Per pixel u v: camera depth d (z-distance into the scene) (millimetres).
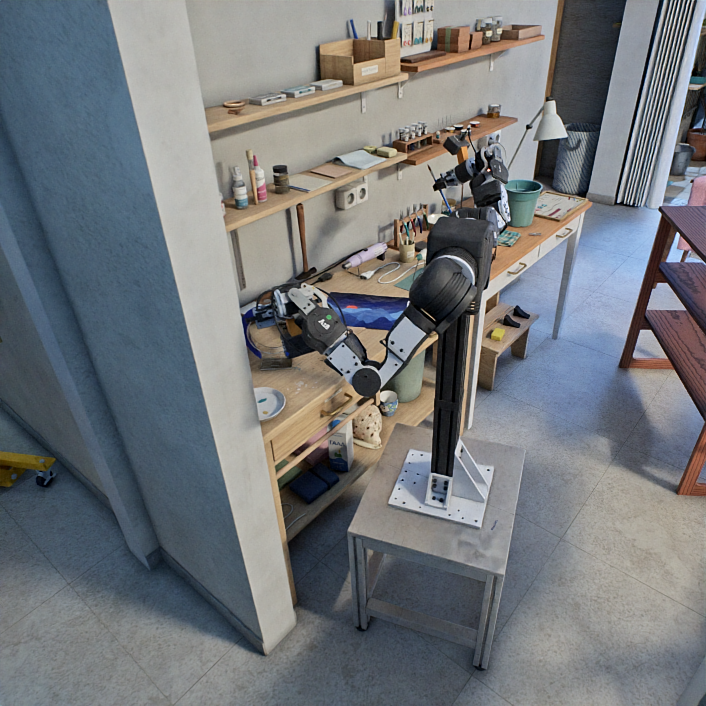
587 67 4567
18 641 1763
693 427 2433
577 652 1674
